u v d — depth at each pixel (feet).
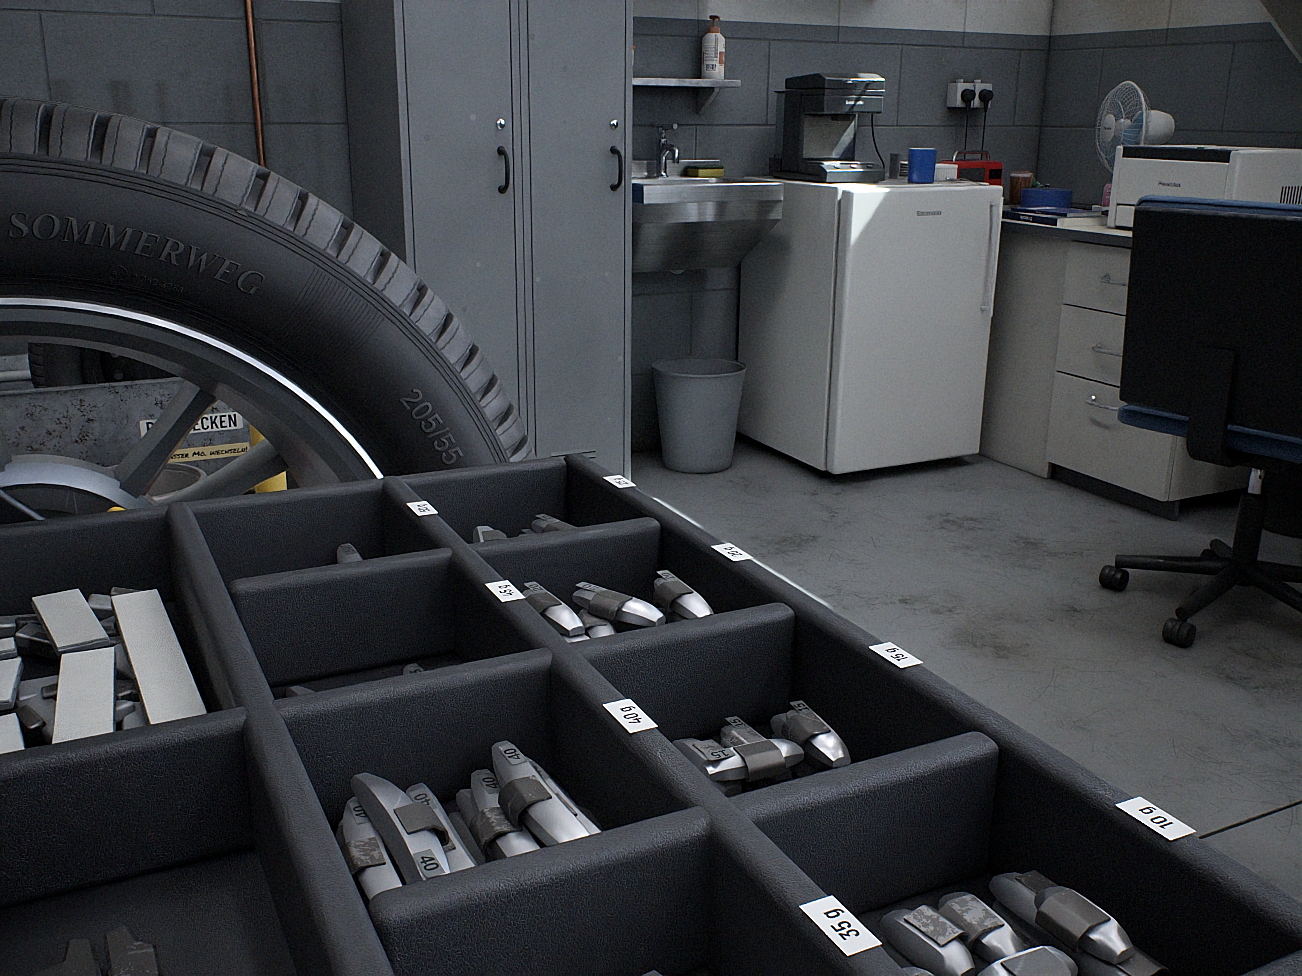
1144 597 9.066
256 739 1.133
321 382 2.249
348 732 1.221
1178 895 0.979
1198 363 7.745
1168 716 7.283
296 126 10.368
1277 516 10.419
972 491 11.545
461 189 9.426
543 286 9.946
